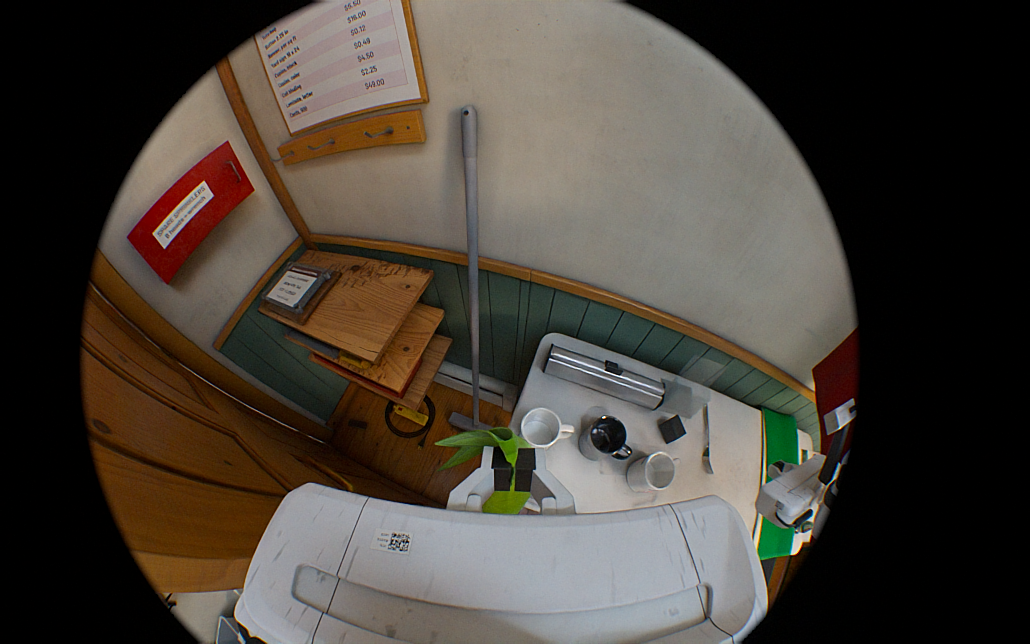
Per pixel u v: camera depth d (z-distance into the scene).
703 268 0.392
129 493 0.060
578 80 0.233
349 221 0.726
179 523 0.089
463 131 0.363
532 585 0.065
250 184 0.523
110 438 0.075
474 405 1.093
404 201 0.592
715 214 0.295
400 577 0.069
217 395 0.607
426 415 1.438
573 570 0.067
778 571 0.554
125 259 0.264
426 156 0.460
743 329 0.428
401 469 1.311
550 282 0.620
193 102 0.211
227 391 0.753
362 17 0.172
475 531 0.085
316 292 0.752
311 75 0.291
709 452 0.521
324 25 0.175
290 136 0.458
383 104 0.357
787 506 0.132
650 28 0.099
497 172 0.444
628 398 0.603
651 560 0.062
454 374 1.304
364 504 0.096
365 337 0.664
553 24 0.158
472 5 0.153
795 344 0.337
